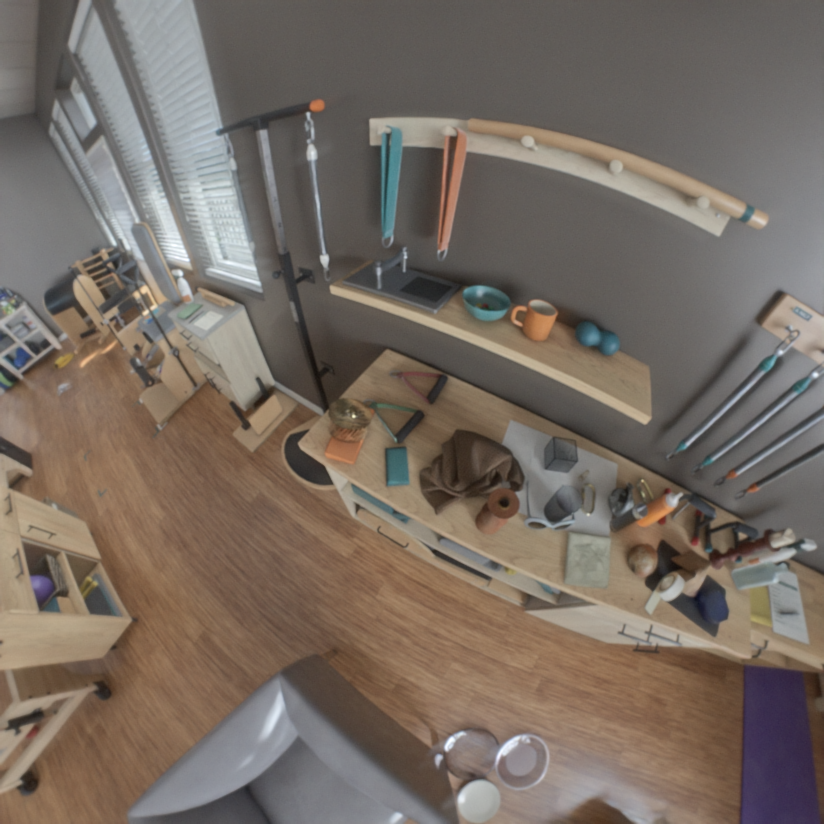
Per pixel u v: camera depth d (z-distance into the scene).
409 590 1.365
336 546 1.493
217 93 0.601
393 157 0.569
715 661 0.918
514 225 0.614
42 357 2.460
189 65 0.594
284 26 0.393
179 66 0.593
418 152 0.578
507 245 0.662
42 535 0.796
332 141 0.636
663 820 0.497
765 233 0.295
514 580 1.016
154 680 0.843
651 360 0.637
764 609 0.529
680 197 0.352
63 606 0.678
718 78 0.199
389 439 0.914
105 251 2.548
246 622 1.160
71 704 0.582
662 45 0.209
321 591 1.328
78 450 1.644
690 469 0.752
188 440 1.833
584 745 0.782
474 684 1.044
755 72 0.167
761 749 0.570
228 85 0.568
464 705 0.974
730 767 0.565
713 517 0.618
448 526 0.753
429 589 1.371
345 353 1.370
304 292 1.207
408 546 1.395
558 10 0.237
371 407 0.971
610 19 0.216
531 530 0.743
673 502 0.610
